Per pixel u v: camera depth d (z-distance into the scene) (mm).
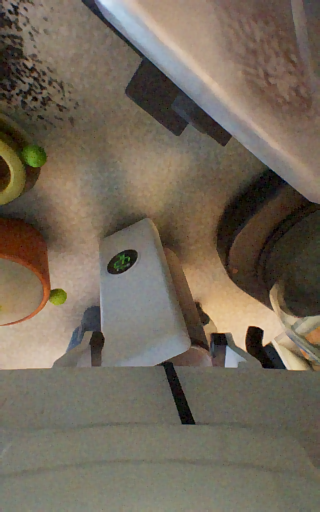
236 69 105
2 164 263
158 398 173
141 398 172
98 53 247
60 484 64
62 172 289
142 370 190
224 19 97
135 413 164
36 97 255
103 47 245
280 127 118
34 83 250
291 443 74
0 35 234
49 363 424
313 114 117
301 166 128
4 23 230
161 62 103
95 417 162
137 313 236
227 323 445
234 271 335
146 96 196
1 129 256
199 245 361
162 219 333
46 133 270
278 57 105
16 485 65
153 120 278
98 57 248
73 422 160
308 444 157
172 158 299
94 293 373
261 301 369
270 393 179
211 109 113
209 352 249
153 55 102
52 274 347
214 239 360
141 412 165
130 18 94
